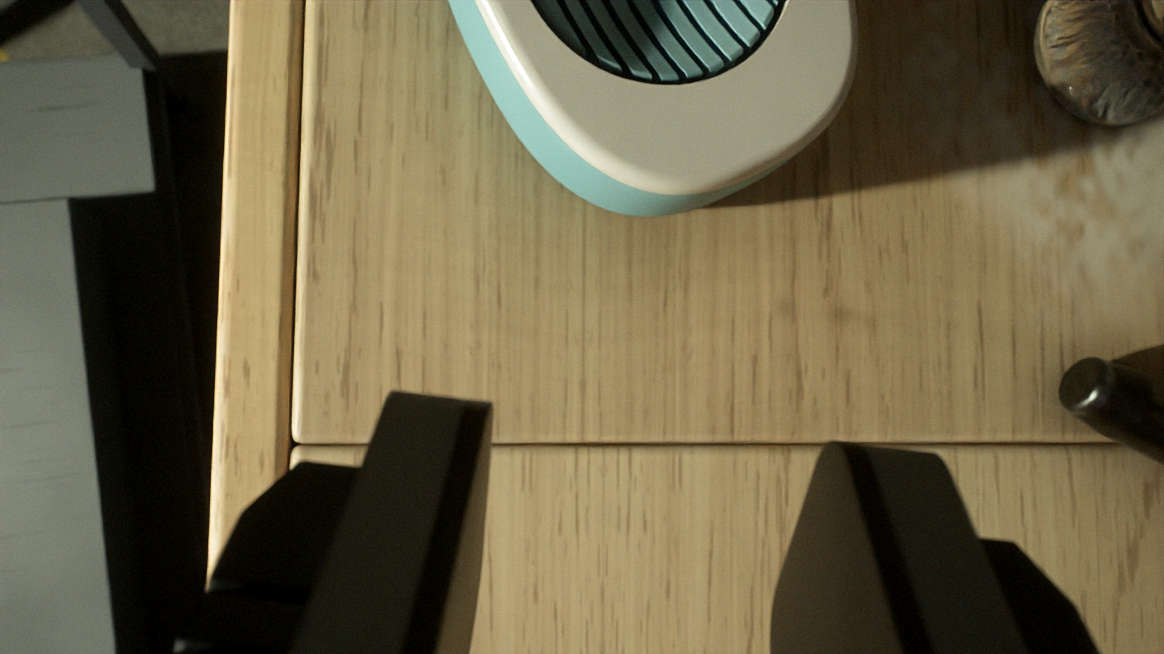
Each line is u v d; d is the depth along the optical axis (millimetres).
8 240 813
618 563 233
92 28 1078
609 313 238
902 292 253
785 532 242
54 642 795
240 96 226
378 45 232
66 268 819
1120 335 264
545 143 214
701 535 238
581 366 235
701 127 208
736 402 242
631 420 237
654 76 211
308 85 229
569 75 203
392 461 55
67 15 1075
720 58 211
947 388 253
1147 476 262
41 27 1068
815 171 251
